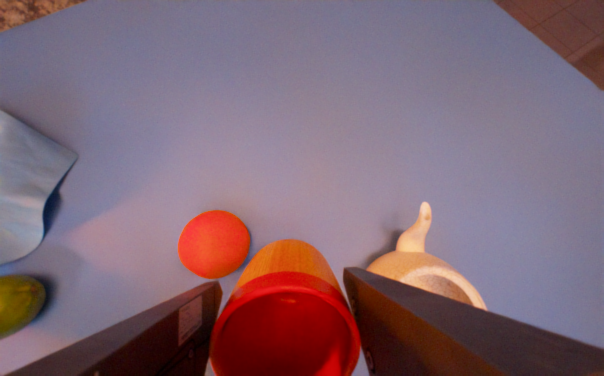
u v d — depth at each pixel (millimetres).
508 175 346
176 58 380
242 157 334
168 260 288
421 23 432
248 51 392
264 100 364
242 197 316
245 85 371
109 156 324
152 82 364
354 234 309
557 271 307
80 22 393
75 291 273
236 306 90
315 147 344
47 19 391
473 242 313
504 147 360
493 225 322
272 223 308
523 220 326
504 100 388
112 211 302
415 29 426
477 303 215
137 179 316
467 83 395
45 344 256
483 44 424
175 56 381
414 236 254
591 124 382
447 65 404
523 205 333
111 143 330
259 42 399
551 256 313
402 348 59
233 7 420
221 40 396
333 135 352
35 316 248
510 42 428
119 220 299
